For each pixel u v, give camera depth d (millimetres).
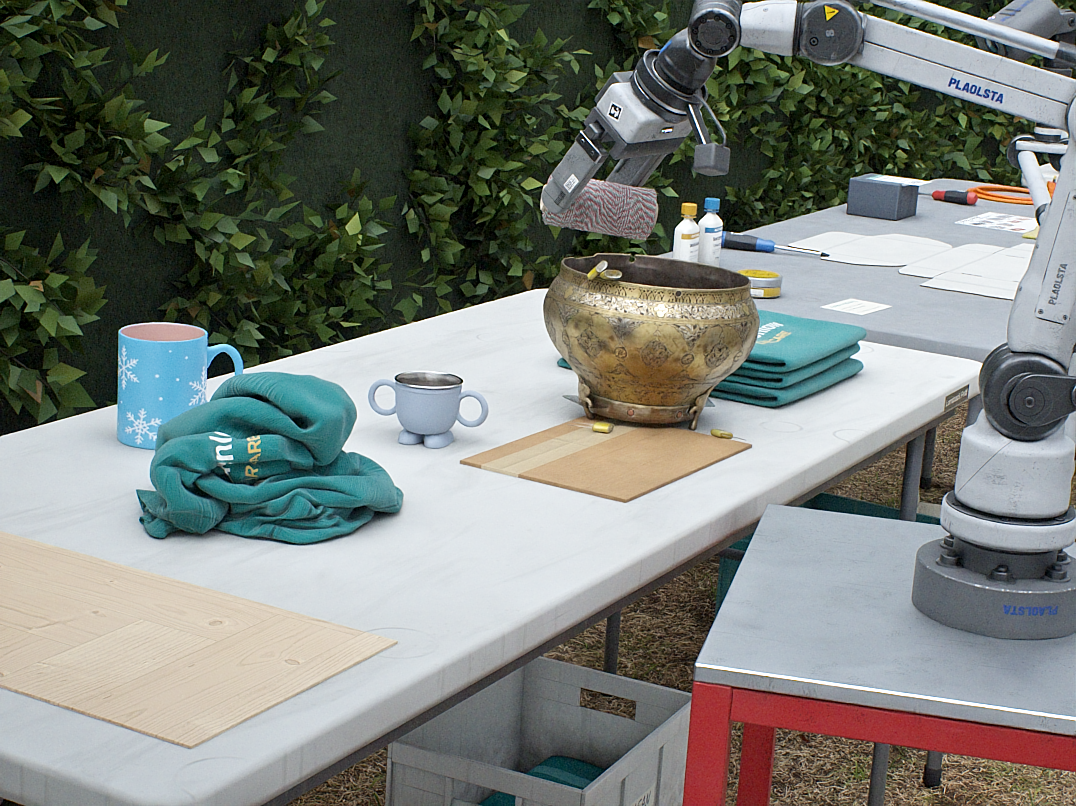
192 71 2842
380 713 1597
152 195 2798
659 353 2328
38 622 1694
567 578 1892
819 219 4104
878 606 1873
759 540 2042
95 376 2778
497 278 3616
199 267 2925
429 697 1660
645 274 2554
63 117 2557
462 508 2081
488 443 2325
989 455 1811
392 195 3335
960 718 1664
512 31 3574
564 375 2669
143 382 2198
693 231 3381
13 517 1963
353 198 3239
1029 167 2129
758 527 2084
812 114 4823
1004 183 6213
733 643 1757
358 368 2636
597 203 1899
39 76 2584
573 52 3573
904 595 1907
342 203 3215
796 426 2487
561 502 2122
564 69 3759
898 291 3396
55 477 2096
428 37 3345
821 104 4786
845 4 1753
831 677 1695
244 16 2920
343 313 3272
